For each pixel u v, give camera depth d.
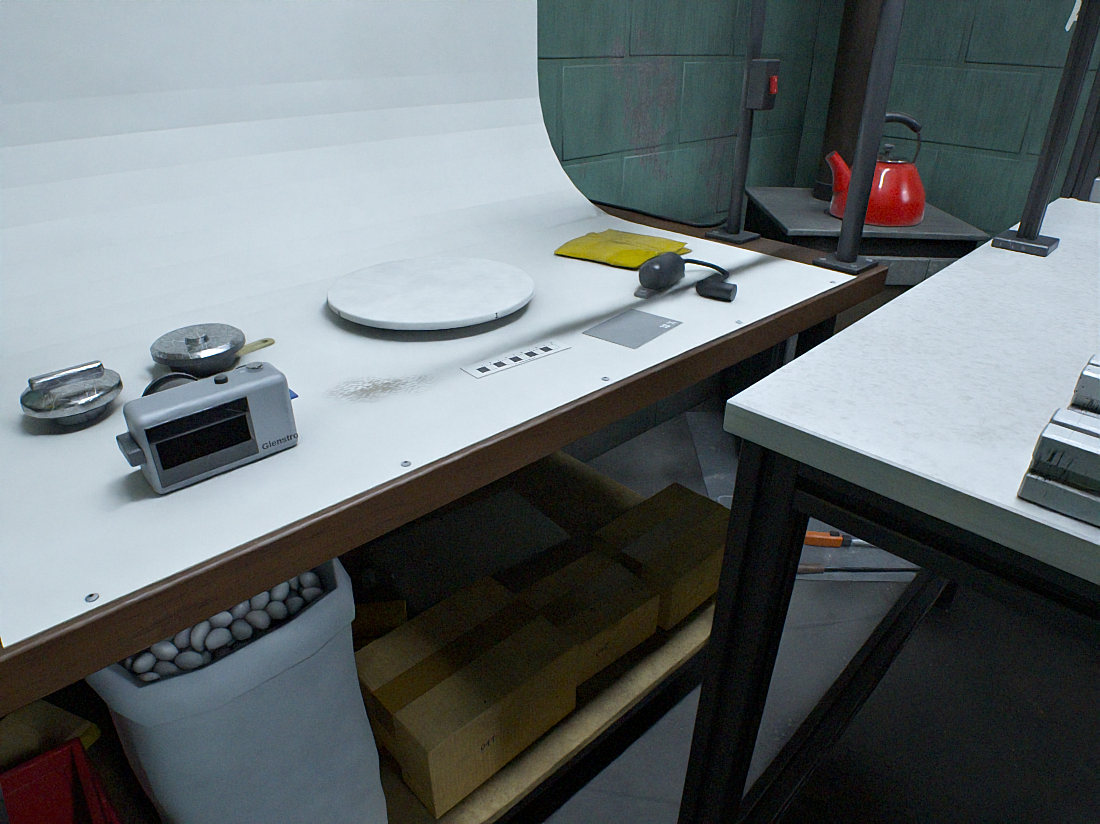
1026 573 0.379
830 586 1.517
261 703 0.611
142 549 0.454
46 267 0.810
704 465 1.941
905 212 1.460
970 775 1.114
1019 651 1.344
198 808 0.622
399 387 0.663
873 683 1.025
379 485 0.522
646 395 0.705
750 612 0.525
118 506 0.495
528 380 0.676
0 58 0.768
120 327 0.790
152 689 0.544
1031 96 1.639
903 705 1.240
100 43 0.829
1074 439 0.337
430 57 1.132
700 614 1.228
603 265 1.007
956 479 0.379
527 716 0.965
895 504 0.412
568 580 1.176
